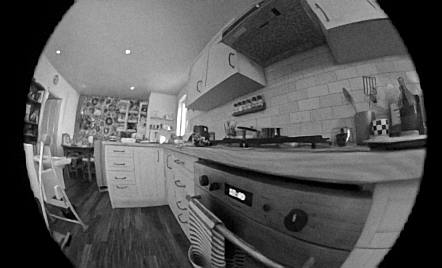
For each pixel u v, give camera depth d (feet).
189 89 5.074
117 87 7.817
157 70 6.752
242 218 0.896
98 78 5.541
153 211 3.941
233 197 1.009
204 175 1.406
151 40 4.036
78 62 2.911
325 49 1.668
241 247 0.608
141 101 11.642
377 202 0.217
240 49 2.457
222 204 1.136
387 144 0.245
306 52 2.065
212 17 3.304
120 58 4.551
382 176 0.194
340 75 1.522
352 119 1.411
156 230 2.810
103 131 8.818
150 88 9.273
